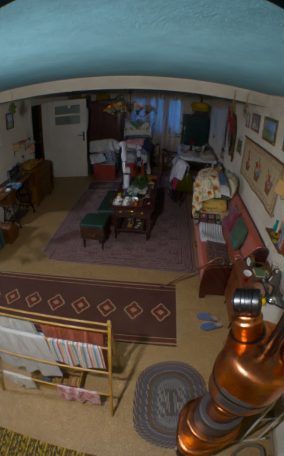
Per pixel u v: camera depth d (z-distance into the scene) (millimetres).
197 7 255
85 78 2449
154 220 4475
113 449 1697
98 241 3922
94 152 5808
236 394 922
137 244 3890
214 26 350
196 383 2204
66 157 5858
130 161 5869
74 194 5304
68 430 1796
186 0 229
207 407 1371
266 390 840
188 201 5176
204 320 2806
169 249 3820
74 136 5528
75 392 1831
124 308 2913
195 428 1432
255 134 2987
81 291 3092
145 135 6279
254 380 858
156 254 3713
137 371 2306
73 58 886
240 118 3622
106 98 5955
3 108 3390
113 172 5817
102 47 680
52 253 3658
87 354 1683
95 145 5880
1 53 492
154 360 2406
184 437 1565
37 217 4513
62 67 1190
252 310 915
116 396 2093
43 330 1758
